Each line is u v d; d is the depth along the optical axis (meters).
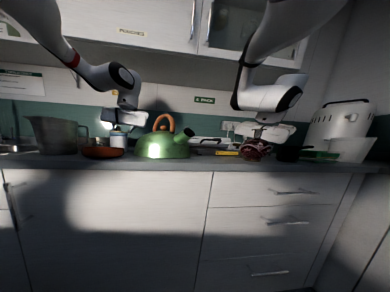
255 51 0.268
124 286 0.441
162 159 0.389
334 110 0.639
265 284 0.540
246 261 0.490
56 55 0.357
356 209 0.489
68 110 0.817
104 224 0.372
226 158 0.500
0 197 0.316
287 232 0.480
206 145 0.773
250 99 0.388
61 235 0.363
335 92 0.961
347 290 0.502
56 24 0.274
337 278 0.530
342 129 0.623
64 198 0.338
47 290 0.403
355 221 0.490
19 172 0.308
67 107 0.812
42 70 0.752
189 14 0.517
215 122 0.960
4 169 0.302
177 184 0.370
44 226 0.350
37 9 0.237
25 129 0.812
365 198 0.469
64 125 0.372
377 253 0.441
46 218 0.345
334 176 0.441
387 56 0.753
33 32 0.279
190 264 0.456
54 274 0.392
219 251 0.458
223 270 0.486
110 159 0.344
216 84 0.821
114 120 0.518
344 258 0.513
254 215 0.438
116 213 0.368
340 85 0.937
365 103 0.581
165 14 0.507
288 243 0.496
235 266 0.489
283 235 0.481
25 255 0.364
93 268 0.405
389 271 0.418
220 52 0.566
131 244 0.401
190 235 0.423
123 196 0.358
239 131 0.573
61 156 0.360
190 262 0.453
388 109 0.743
